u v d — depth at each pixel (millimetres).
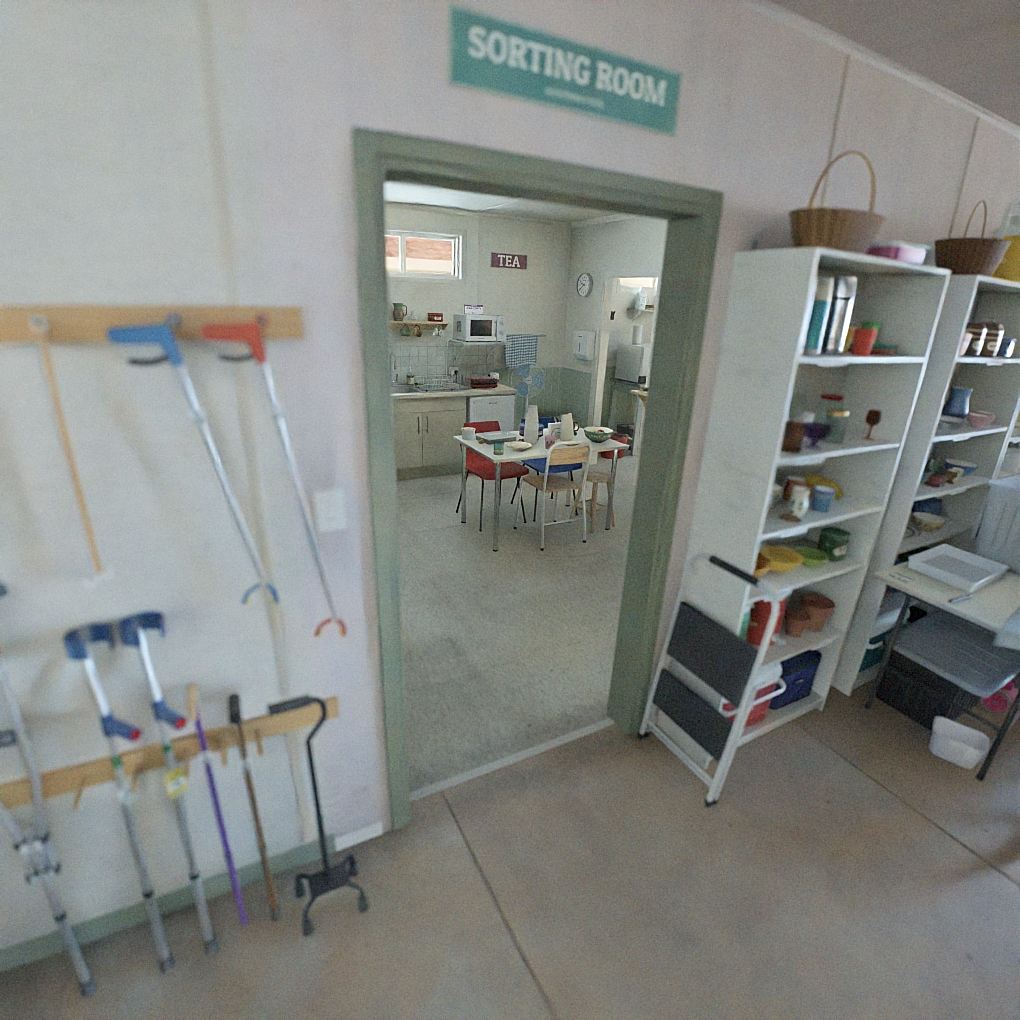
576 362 6408
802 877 1798
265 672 1501
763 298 1707
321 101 1121
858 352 1859
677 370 1852
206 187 1081
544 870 1807
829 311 1805
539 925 1638
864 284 2135
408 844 1878
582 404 6413
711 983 1494
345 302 1281
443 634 3093
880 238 2101
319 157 1155
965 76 1846
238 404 1247
